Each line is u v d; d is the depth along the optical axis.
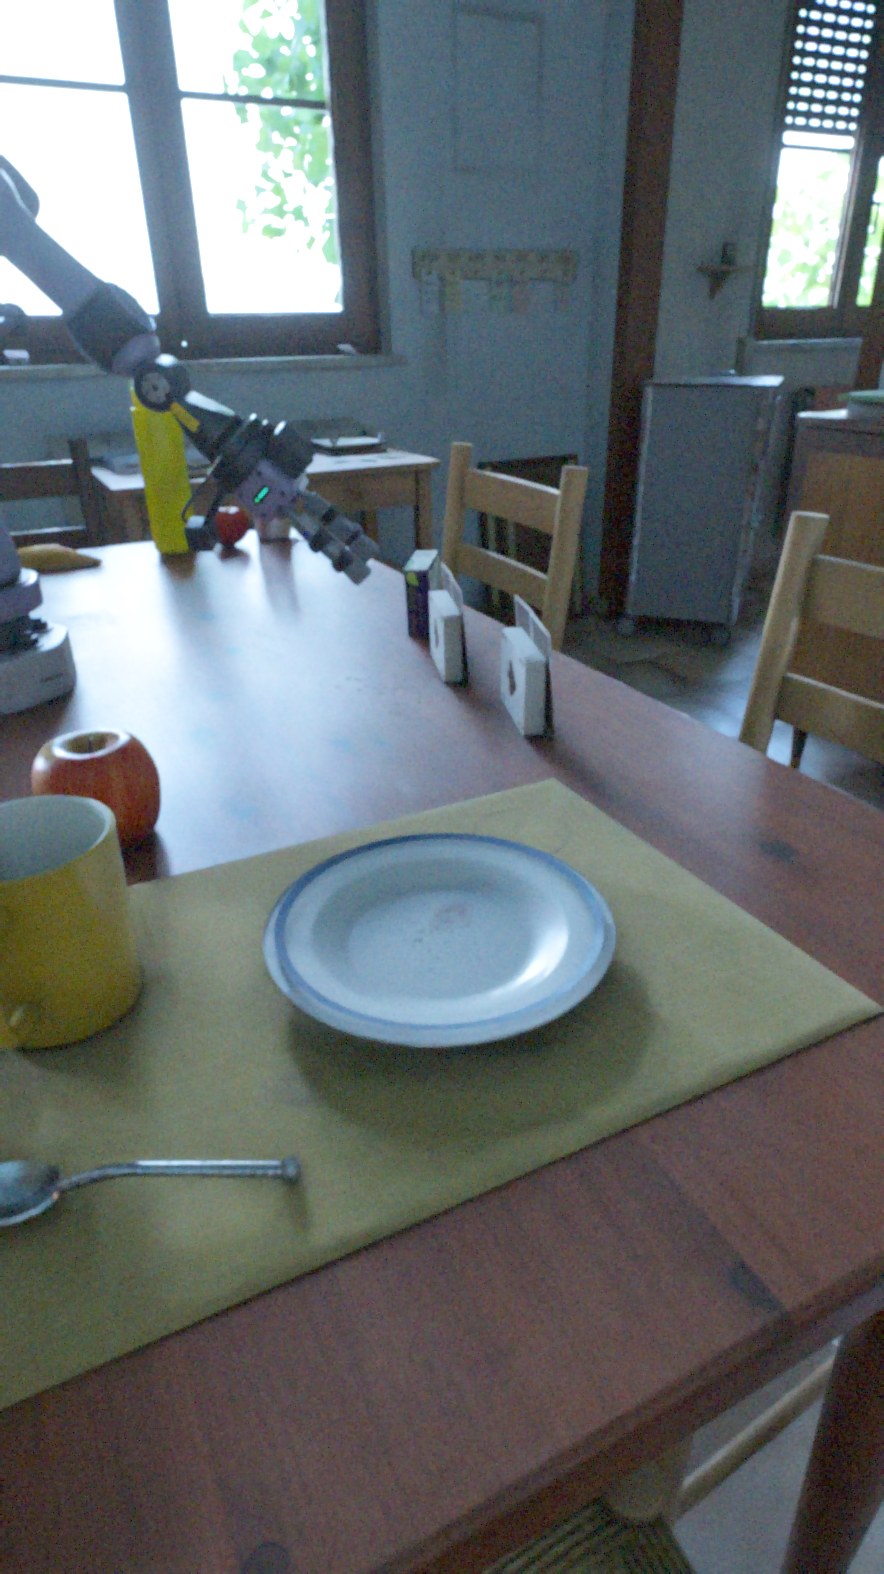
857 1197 0.326
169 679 0.840
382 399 2.984
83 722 0.749
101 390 2.598
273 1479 0.250
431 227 2.831
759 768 0.645
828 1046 0.395
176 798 0.622
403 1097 0.370
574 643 3.286
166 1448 0.257
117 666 0.877
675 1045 0.394
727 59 3.047
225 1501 0.245
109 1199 0.329
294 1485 0.248
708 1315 0.289
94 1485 0.249
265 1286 0.299
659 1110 0.363
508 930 0.463
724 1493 0.881
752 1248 0.309
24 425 2.546
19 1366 0.276
